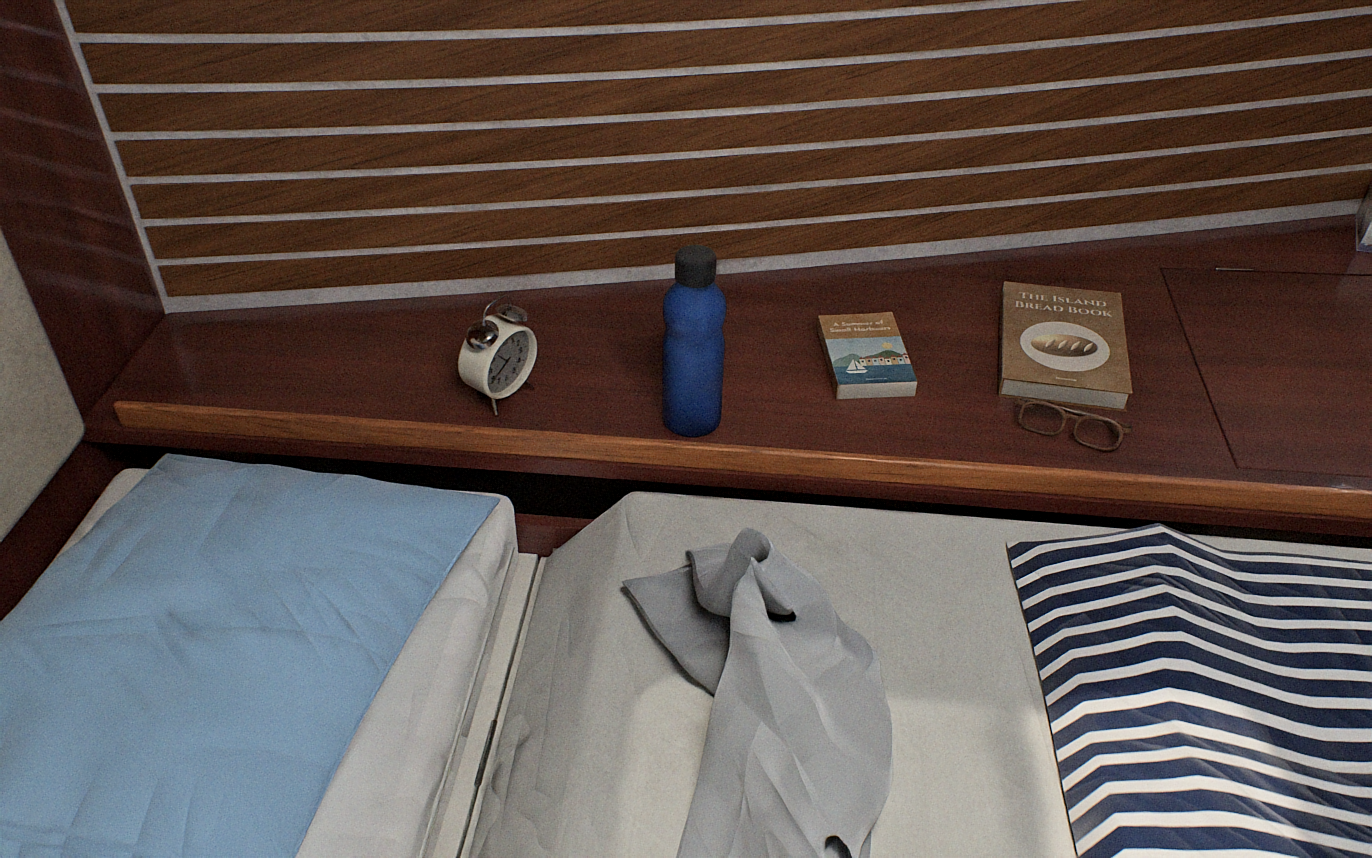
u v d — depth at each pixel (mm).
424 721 1199
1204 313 1746
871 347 1633
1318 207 1938
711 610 1220
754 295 1769
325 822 1112
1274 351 1677
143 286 1643
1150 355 1668
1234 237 1902
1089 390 1567
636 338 1681
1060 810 1128
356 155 1599
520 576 1524
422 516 1309
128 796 1016
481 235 1701
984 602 1317
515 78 1574
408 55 1530
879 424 1546
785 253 1808
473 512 1358
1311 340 1697
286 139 1572
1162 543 1296
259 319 1694
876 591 1326
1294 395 1605
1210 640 1206
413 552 1262
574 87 1590
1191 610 1229
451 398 1570
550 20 1532
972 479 1445
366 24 1500
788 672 1076
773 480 1469
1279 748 1142
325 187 1620
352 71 1532
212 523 1238
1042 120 1746
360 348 1649
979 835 1106
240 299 1708
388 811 1124
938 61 1660
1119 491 1437
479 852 1198
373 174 1623
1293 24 1728
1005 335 1648
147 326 1658
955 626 1290
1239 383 1623
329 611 1166
